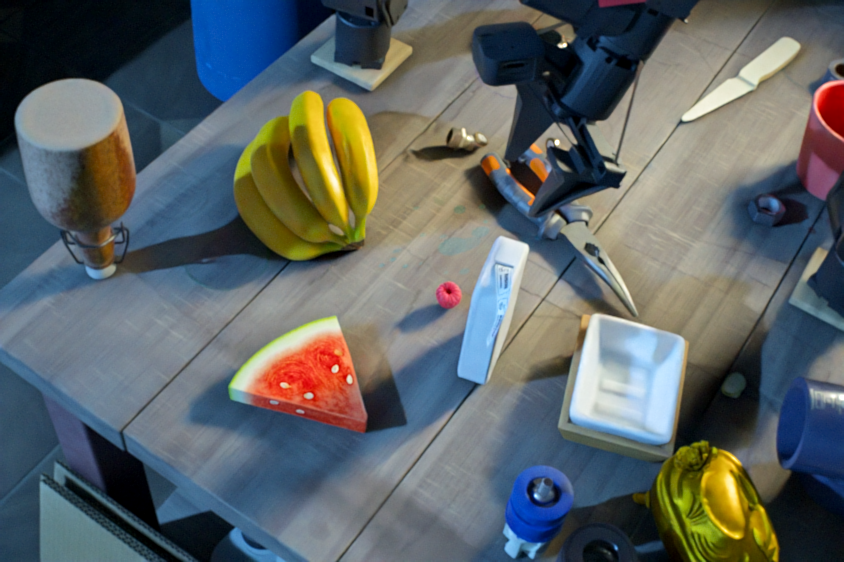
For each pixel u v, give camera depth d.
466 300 1.021
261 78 1.181
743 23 1.327
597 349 0.959
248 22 2.029
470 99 1.191
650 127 1.192
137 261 1.012
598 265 1.038
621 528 0.892
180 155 1.099
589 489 0.911
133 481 1.213
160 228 1.039
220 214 1.056
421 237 1.063
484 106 1.186
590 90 0.826
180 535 1.436
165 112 2.197
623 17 0.780
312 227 0.996
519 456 0.924
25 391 1.770
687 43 1.291
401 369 0.967
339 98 1.092
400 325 0.996
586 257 1.044
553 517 0.796
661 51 1.276
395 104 1.175
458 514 0.886
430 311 1.009
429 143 1.143
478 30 0.813
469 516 0.885
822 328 1.042
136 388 0.928
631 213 1.110
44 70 2.241
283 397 0.913
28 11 2.354
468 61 1.230
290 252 1.011
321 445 0.912
